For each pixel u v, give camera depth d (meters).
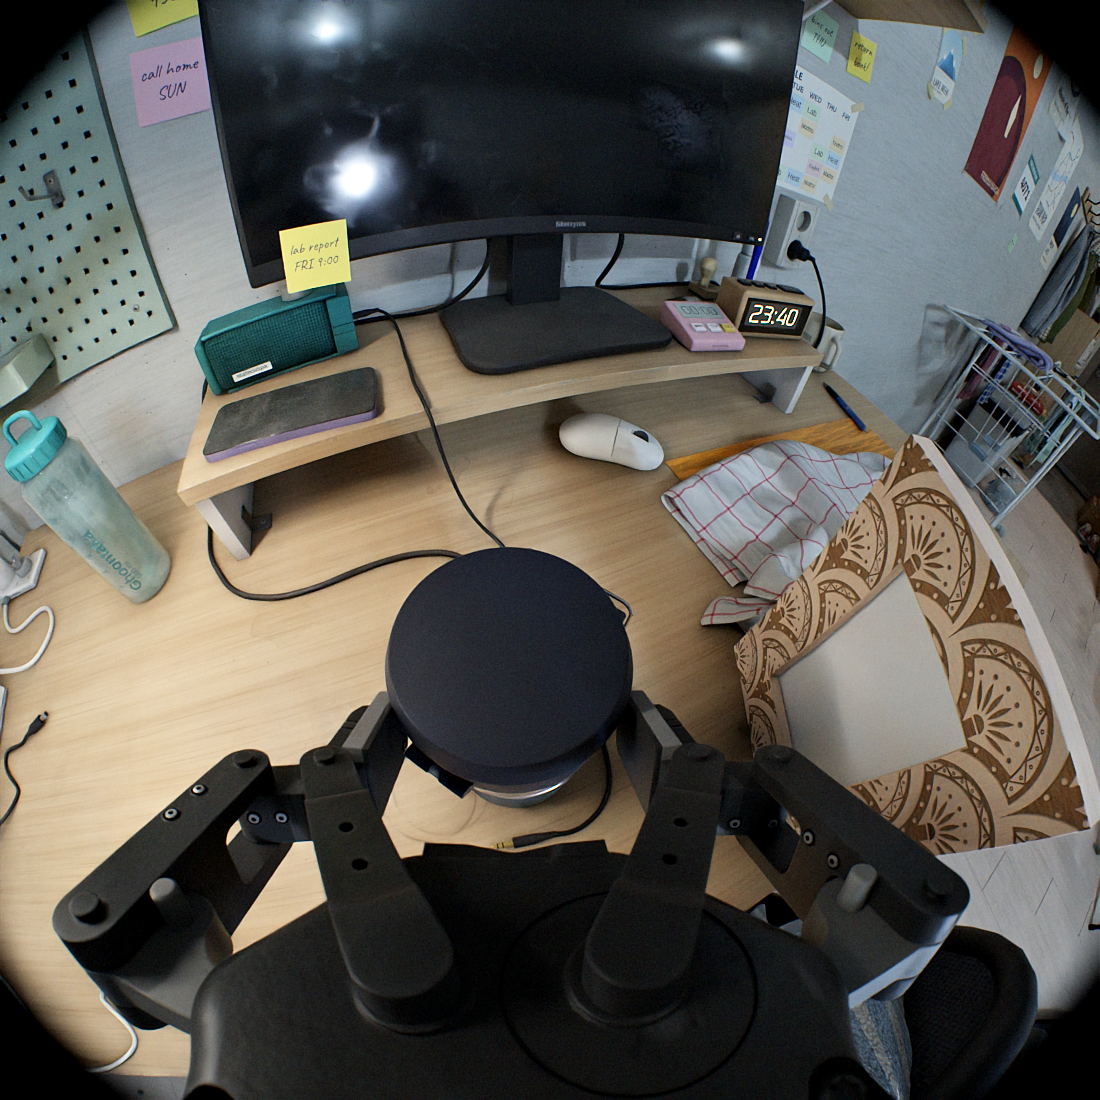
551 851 0.061
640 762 0.104
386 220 0.249
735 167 0.311
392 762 0.105
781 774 0.075
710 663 0.318
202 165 0.217
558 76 0.205
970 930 0.102
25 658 0.236
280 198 0.199
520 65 0.190
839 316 0.753
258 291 0.347
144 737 0.231
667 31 0.187
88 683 0.244
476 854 0.059
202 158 0.212
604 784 0.260
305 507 0.386
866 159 0.436
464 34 0.159
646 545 0.384
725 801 0.080
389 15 0.131
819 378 0.637
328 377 0.330
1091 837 0.579
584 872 0.054
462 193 0.258
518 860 0.057
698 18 0.179
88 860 0.156
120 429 0.356
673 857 0.051
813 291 0.669
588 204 0.302
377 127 0.193
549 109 0.226
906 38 0.235
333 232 0.237
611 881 0.052
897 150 0.423
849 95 0.333
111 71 0.100
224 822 0.054
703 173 0.309
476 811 0.244
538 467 0.435
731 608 0.317
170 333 0.322
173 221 0.240
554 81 0.208
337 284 0.344
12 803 0.150
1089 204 0.616
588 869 0.055
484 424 0.473
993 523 1.091
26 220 0.134
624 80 0.219
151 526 0.358
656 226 0.341
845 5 0.201
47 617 0.270
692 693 0.302
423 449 0.443
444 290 0.452
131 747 0.223
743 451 0.458
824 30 0.243
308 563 0.348
